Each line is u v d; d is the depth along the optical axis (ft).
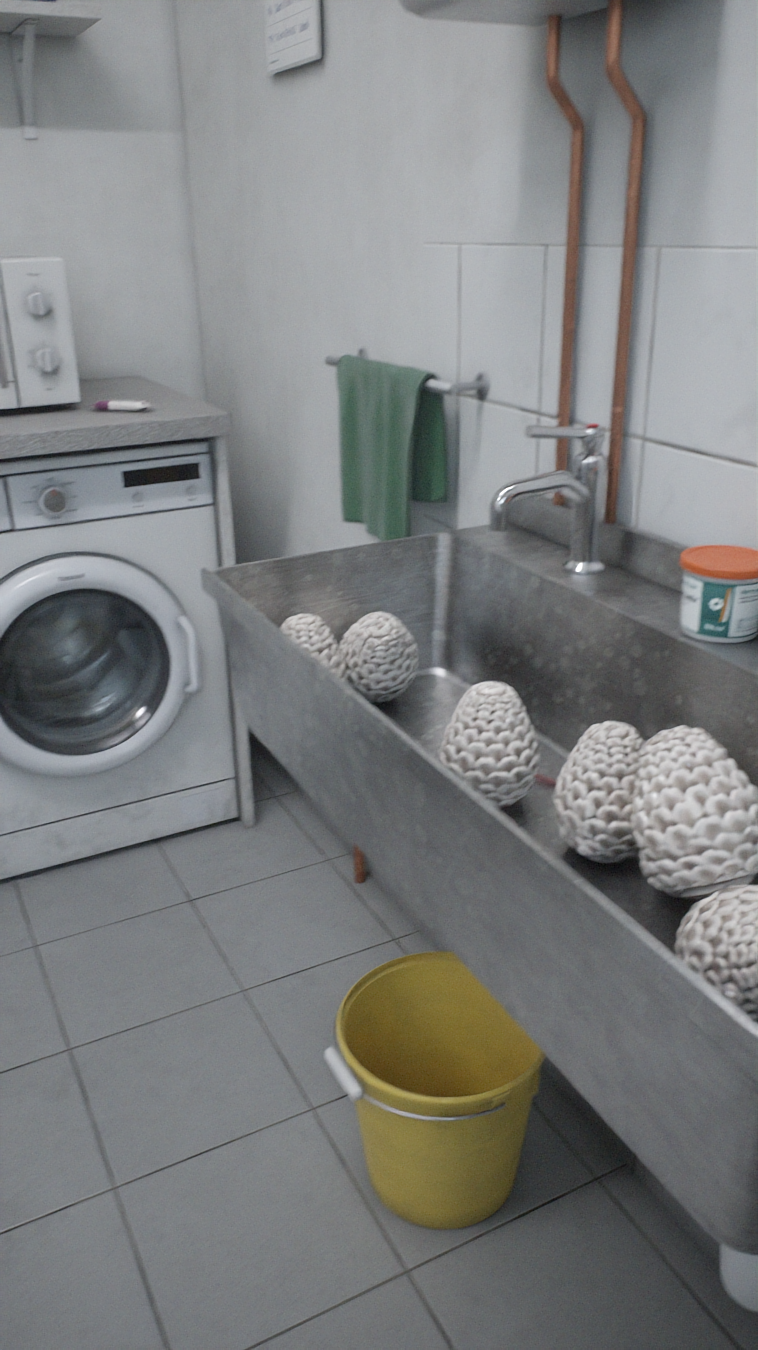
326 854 7.244
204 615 6.937
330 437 6.267
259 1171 4.824
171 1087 5.305
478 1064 5.003
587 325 3.963
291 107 5.869
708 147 3.279
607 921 2.017
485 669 4.361
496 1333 4.102
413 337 5.152
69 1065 5.456
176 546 6.681
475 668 4.430
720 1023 1.772
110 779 7.040
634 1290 4.257
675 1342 4.057
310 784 3.618
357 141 5.272
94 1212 4.638
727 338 3.361
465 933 2.733
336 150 5.491
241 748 7.311
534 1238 4.482
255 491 7.634
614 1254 4.407
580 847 3.188
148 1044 5.587
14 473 6.078
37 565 6.266
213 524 6.744
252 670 3.861
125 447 6.386
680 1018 1.911
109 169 7.387
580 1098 5.080
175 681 6.844
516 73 4.049
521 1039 4.747
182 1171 4.831
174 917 6.612
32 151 7.132
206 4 6.678
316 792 3.581
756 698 3.069
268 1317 4.178
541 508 4.385
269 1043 5.578
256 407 7.281
